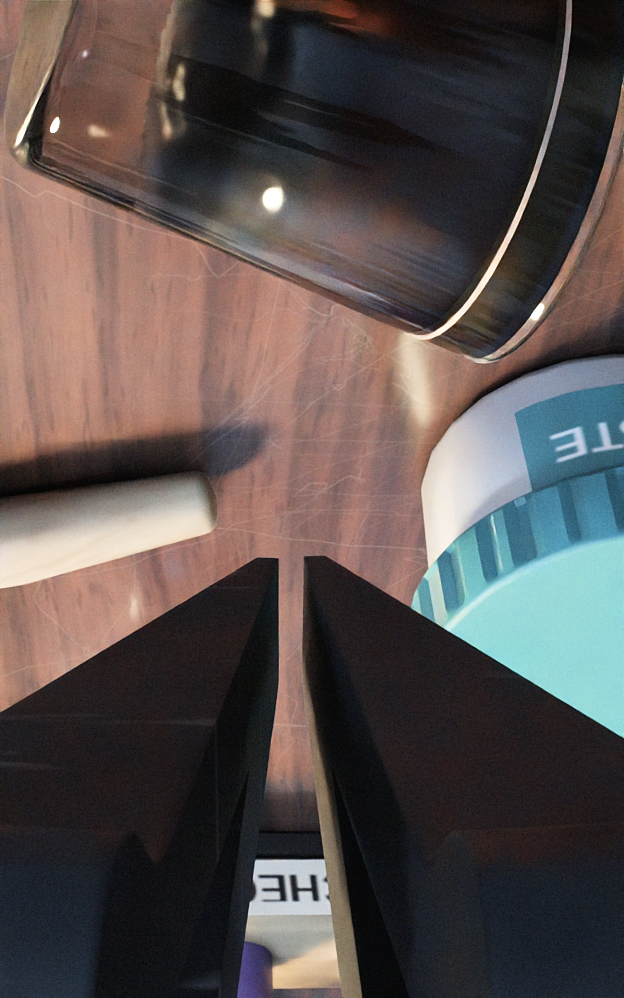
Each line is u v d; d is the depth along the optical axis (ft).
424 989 0.447
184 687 0.530
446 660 0.545
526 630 1.213
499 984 0.381
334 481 1.313
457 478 1.258
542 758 0.491
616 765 0.487
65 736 0.502
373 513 1.336
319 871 1.533
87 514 1.270
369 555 1.361
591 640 1.224
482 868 0.392
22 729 0.505
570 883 0.390
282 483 1.310
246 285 1.200
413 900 0.457
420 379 1.262
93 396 1.246
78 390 1.242
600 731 0.504
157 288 1.195
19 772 0.483
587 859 0.394
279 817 1.542
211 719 0.513
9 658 1.396
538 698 0.522
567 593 1.194
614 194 1.181
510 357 1.257
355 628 0.566
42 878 0.390
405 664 0.543
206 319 1.214
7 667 1.402
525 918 0.386
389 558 1.365
